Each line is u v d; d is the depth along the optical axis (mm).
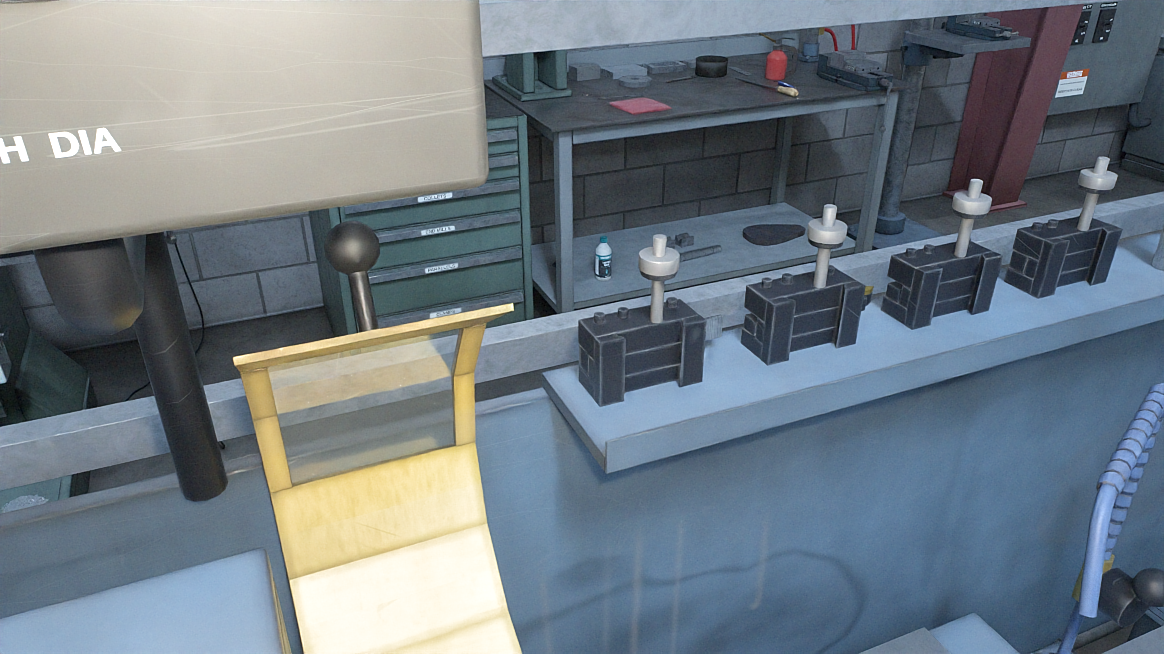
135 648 395
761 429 575
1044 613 1087
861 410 764
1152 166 4994
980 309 698
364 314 432
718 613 811
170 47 231
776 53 3320
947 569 944
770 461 744
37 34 218
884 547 875
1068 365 863
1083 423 923
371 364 771
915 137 4507
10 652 393
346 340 409
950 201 4678
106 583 539
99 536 523
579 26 702
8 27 215
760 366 628
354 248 423
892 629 954
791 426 735
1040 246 710
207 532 552
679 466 701
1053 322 686
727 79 3370
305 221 3408
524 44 690
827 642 912
